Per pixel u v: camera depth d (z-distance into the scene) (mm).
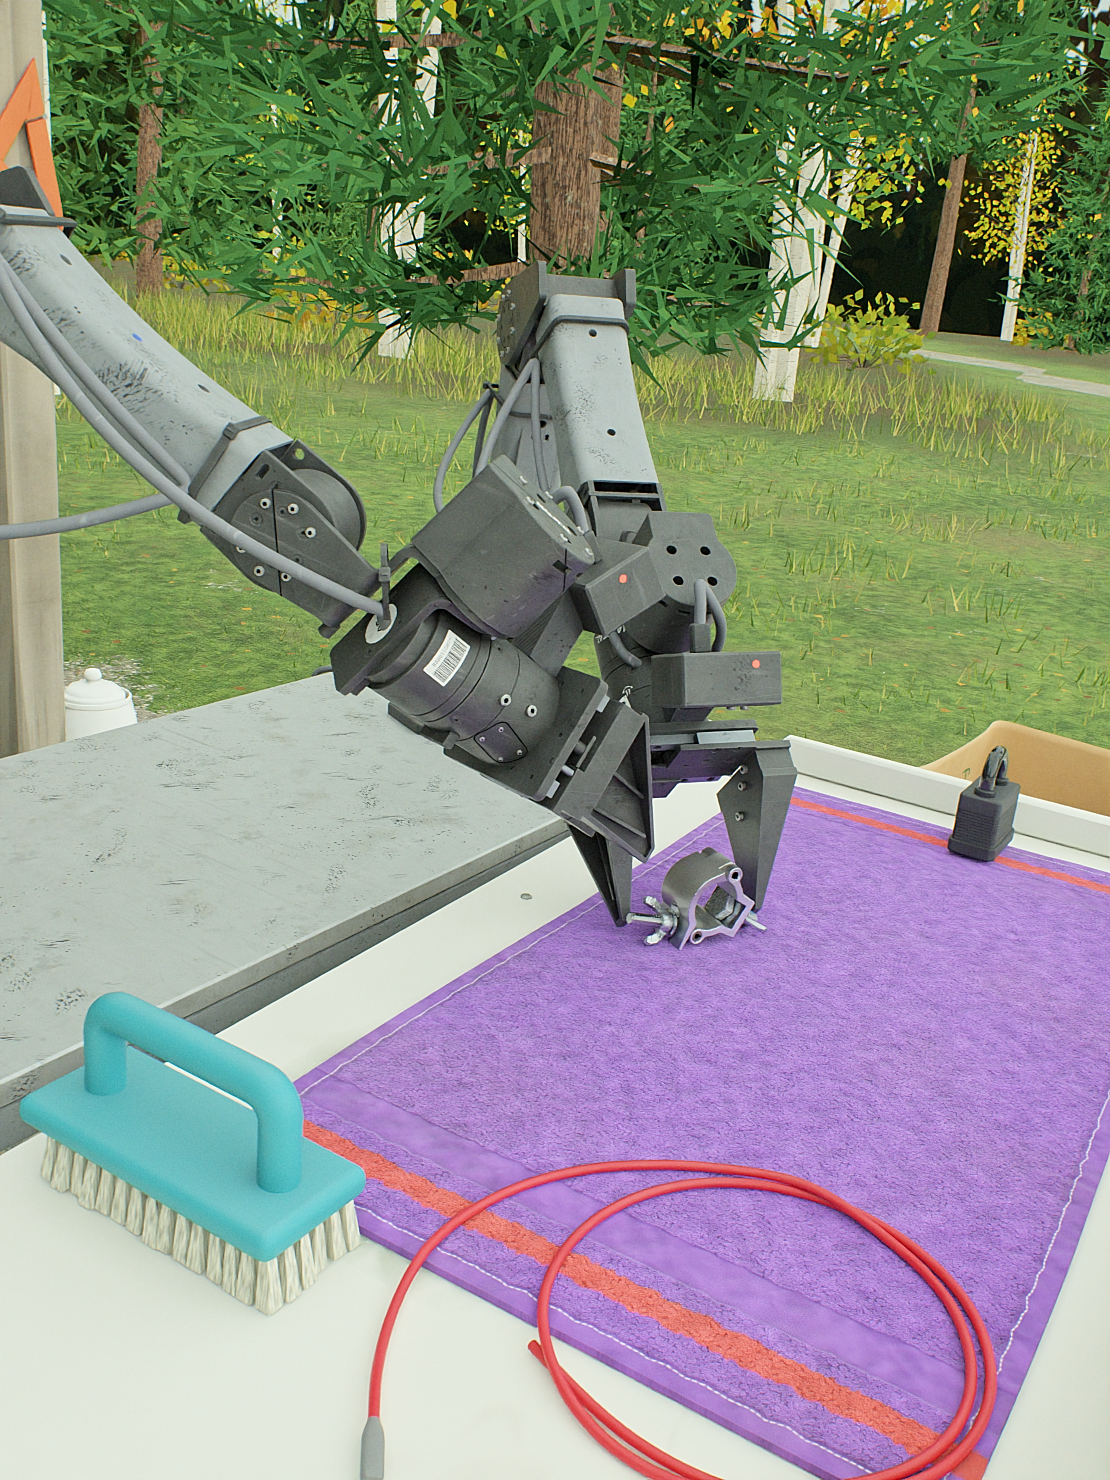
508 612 678
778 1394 518
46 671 2157
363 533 727
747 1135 674
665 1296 563
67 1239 572
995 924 928
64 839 977
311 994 775
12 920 858
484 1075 704
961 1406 516
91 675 3344
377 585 682
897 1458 495
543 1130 664
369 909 917
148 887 917
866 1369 534
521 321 1070
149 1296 545
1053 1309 582
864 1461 492
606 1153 651
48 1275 551
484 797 1122
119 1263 561
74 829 994
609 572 733
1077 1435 518
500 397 1148
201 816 1036
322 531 669
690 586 842
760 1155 659
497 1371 523
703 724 876
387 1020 755
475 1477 477
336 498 692
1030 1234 621
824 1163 658
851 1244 604
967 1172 661
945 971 857
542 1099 688
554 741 728
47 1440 477
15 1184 601
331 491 693
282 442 699
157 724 1221
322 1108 665
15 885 903
